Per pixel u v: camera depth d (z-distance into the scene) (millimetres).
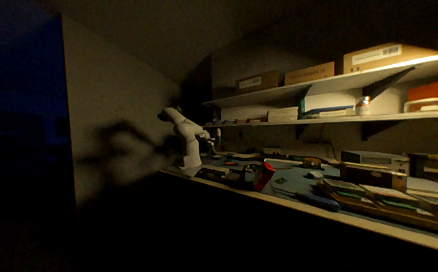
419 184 350
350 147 696
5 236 785
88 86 900
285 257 520
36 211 1039
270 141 932
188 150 569
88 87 900
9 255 660
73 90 826
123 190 1116
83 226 857
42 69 1449
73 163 820
